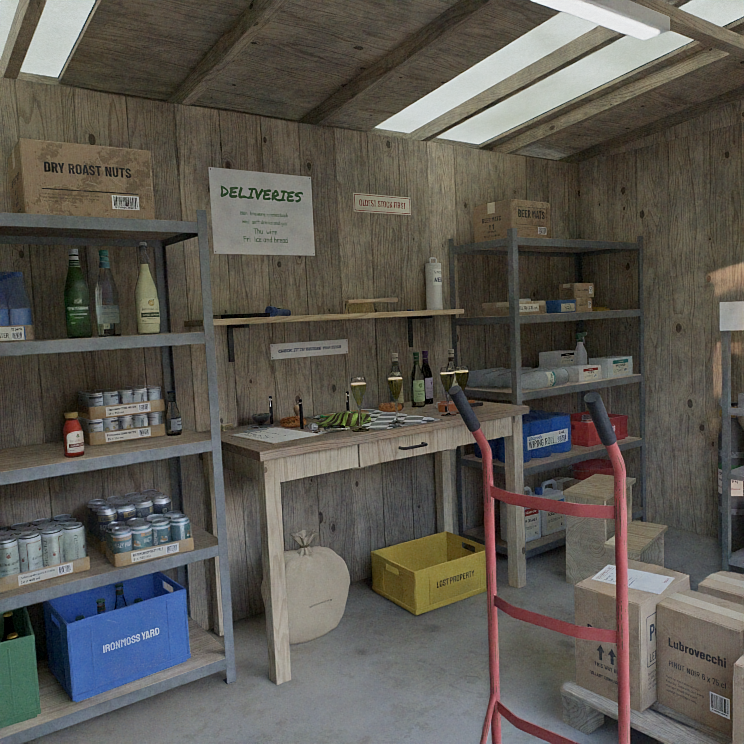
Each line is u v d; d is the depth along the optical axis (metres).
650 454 4.036
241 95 2.929
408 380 3.513
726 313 3.108
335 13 2.360
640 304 3.915
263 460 2.348
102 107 2.573
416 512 3.581
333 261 3.213
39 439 2.488
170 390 2.753
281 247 3.045
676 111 3.741
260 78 2.789
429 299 3.422
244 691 2.415
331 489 3.256
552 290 4.163
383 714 2.237
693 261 3.728
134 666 2.315
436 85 3.049
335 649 2.691
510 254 3.280
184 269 2.789
